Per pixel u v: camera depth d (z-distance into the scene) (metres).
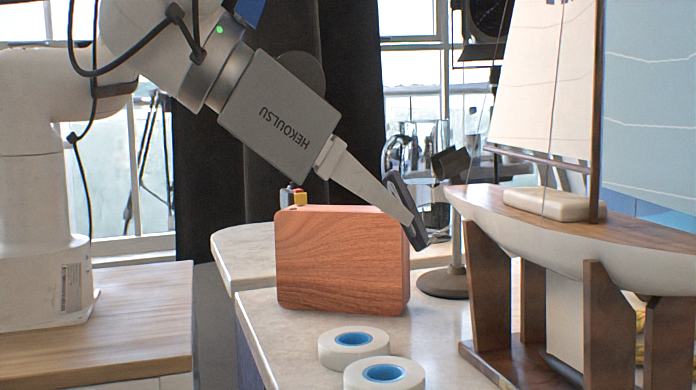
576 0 0.594
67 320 0.756
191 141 1.912
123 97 0.826
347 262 0.880
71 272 0.772
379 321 0.853
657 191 0.498
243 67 0.523
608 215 0.607
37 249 0.759
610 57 0.543
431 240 0.587
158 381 0.650
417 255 1.188
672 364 0.533
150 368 0.645
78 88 0.783
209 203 1.960
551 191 0.649
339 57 2.045
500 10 1.741
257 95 0.510
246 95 0.509
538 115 0.655
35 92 0.749
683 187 0.473
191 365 0.655
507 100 0.715
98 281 0.937
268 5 1.773
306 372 0.705
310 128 0.521
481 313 0.695
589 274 0.502
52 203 0.771
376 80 2.009
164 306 0.811
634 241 0.493
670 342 0.530
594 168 0.565
